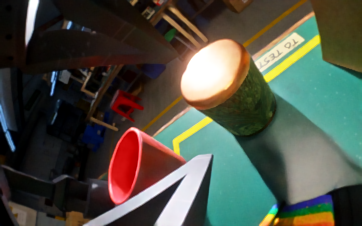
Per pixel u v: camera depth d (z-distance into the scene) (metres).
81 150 5.144
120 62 0.067
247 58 0.112
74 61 0.050
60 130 4.934
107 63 0.063
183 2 3.970
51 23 2.757
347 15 0.057
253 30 1.283
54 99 5.455
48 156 4.158
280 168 0.132
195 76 0.148
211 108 0.127
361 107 0.081
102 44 0.056
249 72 0.113
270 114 0.154
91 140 3.577
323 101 0.119
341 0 0.052
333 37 0.089
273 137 0.153
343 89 0.102
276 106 0.164
